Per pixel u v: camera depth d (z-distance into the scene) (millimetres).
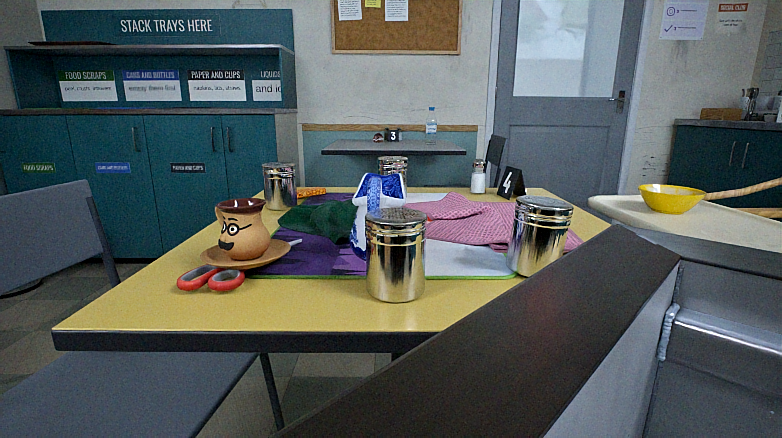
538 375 81
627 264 139
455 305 448
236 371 794
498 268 542
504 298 114
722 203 2395
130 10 2618
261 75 2728
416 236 435
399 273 439
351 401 73
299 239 646
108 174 2365
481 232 671
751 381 130
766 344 127
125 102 2772
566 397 75
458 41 2681
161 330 397
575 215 829
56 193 841
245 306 443
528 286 121
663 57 2736
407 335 397
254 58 2702
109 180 2374
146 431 643
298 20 2664
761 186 956
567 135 2880
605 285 122
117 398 715
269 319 416
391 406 72
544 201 509
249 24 2646
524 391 76
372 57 2729
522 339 93
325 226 663
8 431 637
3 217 736
